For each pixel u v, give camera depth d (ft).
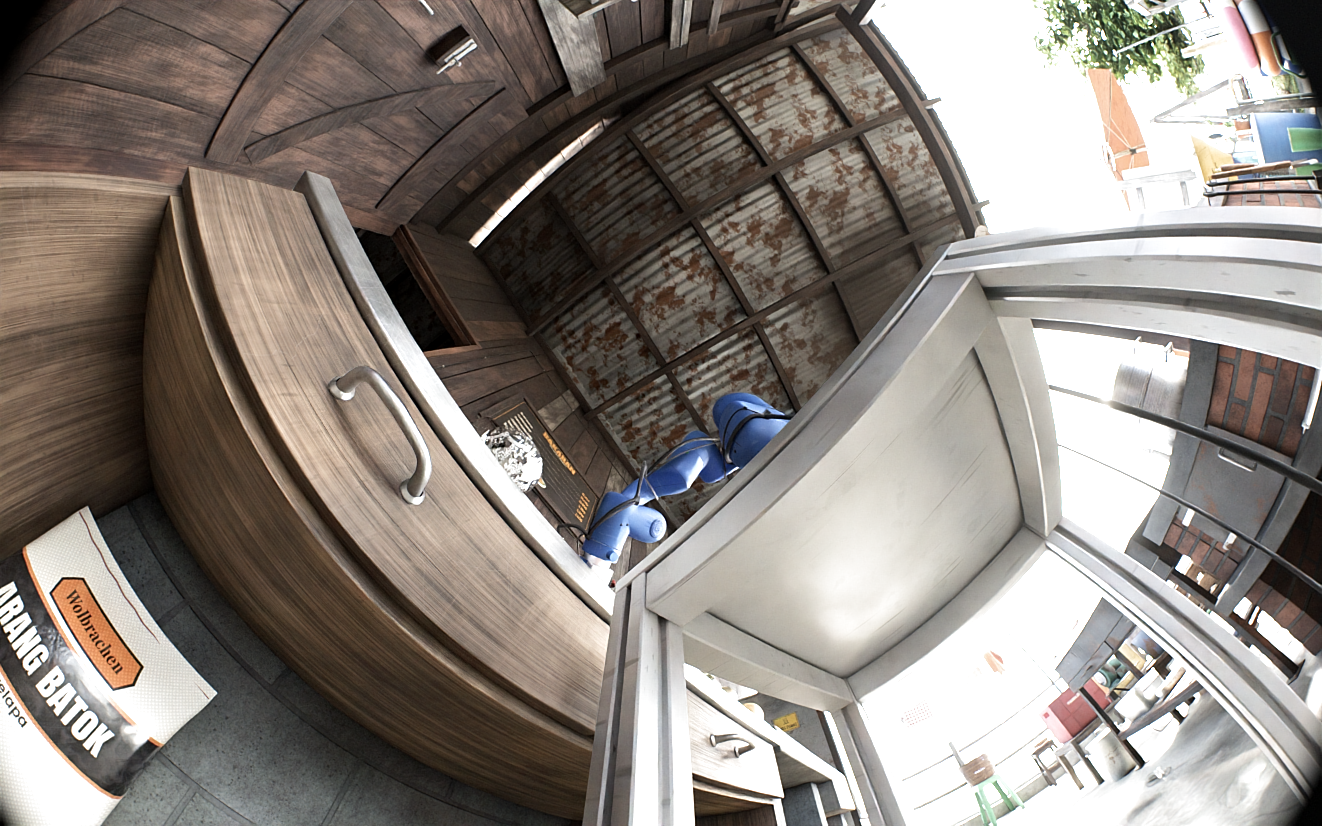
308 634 0.573
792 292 5.877
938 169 3.531
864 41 2.543
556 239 6.189
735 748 1.162
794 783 2.118
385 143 2.169
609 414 7.867
